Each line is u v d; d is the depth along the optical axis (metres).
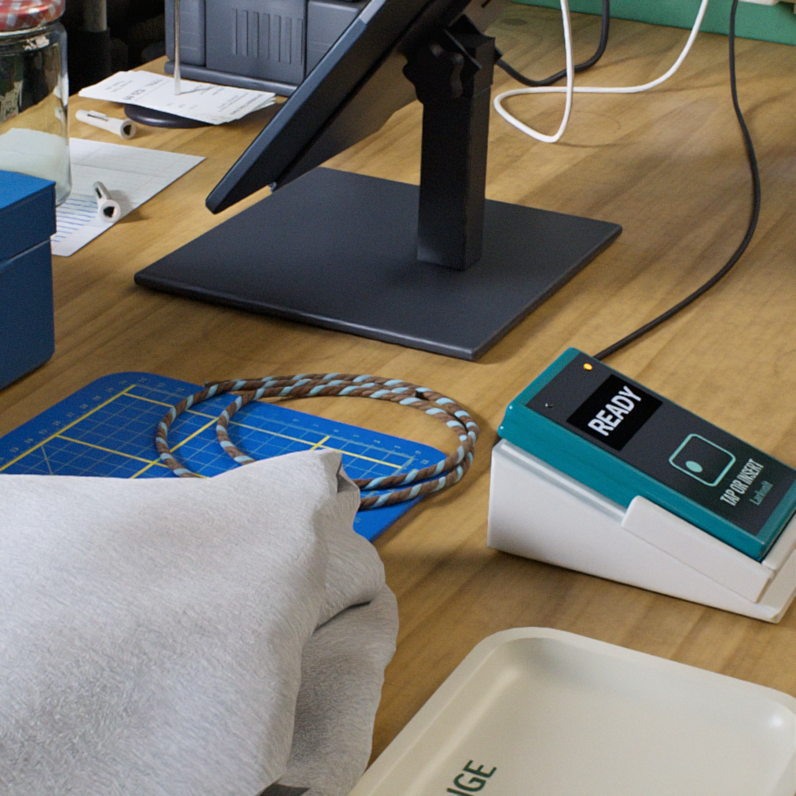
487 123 1.037
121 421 0.892
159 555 0.687
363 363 0.966
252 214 1.118
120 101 1.285
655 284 1.071
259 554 0.689
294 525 0.702
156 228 1.119
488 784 0.662
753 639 0.755
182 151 1.239
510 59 1.450
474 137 1.026
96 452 0.864
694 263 1.100
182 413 0.901
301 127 0.963
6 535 0.711
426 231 1.053
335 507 0.749
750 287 1.072
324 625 0.701
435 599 0.772
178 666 0.637
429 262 1.060
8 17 1.065
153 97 1.295
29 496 0.741
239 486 0.730
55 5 1.087
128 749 0.626
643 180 1.222
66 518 0.713
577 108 1.349
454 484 0.858
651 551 0.771
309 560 0.688
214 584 0.670
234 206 1.155
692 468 0.786
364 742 0.642
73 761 0.625
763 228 1.154
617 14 1.560
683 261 1.103
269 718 0.620
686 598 0.773
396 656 0.735
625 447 0.784
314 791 0.610
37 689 0.633
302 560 0.688
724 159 1.264
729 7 1.519
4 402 0.914
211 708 0.624
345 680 0.663
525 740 0.685
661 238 1.133
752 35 1.519
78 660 0.639
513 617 0.762
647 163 1.251
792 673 0.735
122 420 0.893
